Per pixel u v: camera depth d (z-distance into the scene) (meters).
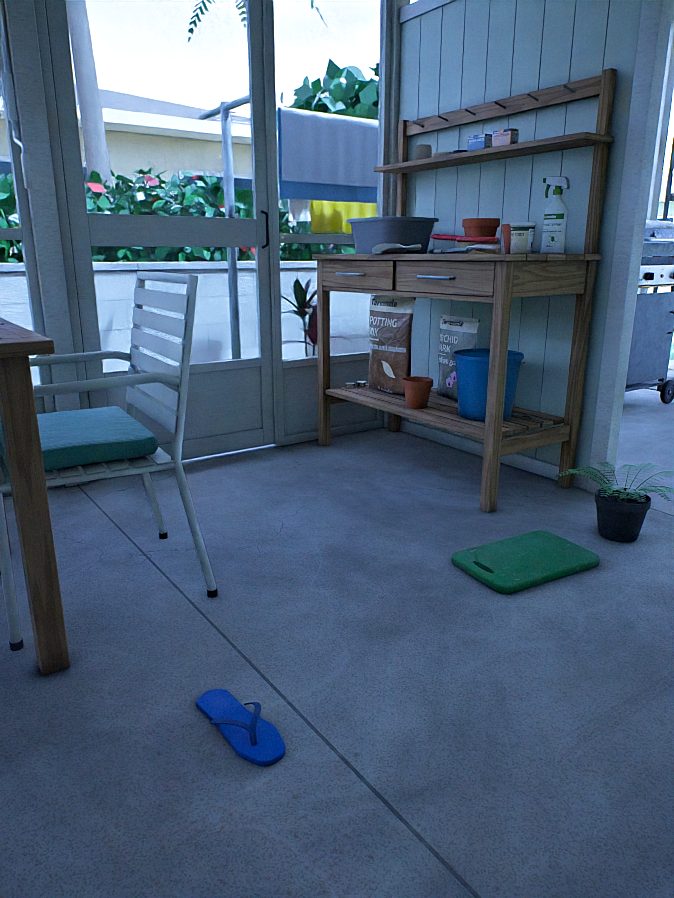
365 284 2.747
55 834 1.064
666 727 1.303
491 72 2.676
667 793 1.144
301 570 1.954
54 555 1.414
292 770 1.195
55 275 2.450
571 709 1.355
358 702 1.377
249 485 2.676
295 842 1.049
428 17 2.900
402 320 2.922
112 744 1.259
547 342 2.668
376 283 2.688
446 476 2.783
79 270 2.525
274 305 3.031
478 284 2.245
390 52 3.072
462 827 1.076
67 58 2.339
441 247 3.063
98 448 1.580
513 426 2.471
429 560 2.017
